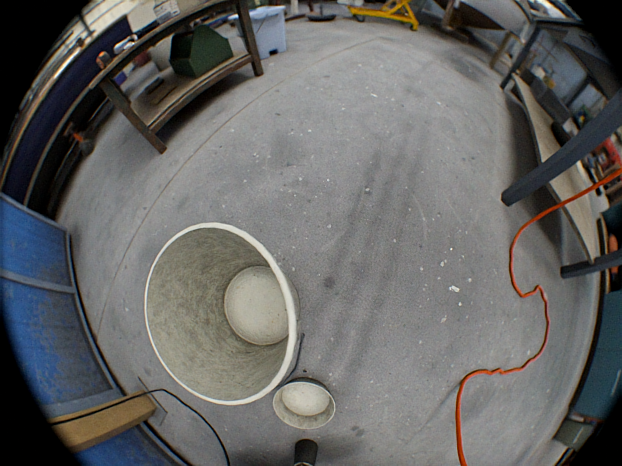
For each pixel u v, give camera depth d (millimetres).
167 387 357
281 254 486
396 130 609
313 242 495
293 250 489
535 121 427
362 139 592
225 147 590
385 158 570
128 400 231
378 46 880
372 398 381
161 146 575
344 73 727
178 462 201
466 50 1157
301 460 250
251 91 691
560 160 232
